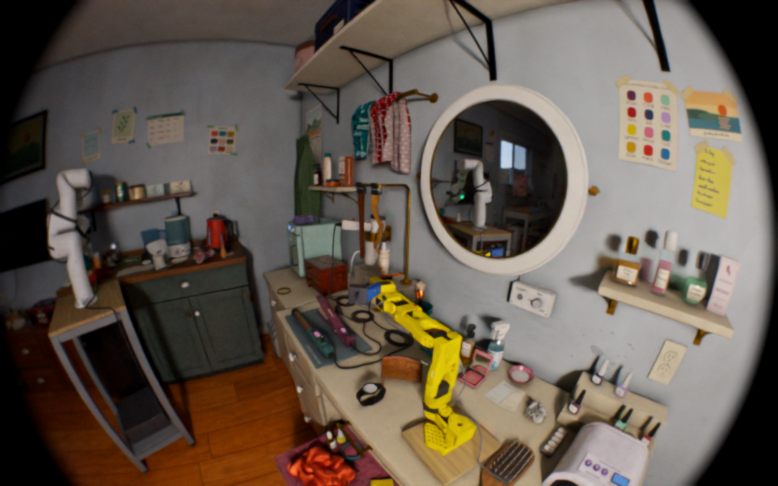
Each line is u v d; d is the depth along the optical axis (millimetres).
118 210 1209
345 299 1177
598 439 314
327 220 1508
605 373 485
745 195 160
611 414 394
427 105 869
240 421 1172
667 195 337
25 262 637
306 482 551
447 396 486
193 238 1608
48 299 773
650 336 387
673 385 312
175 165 1415
